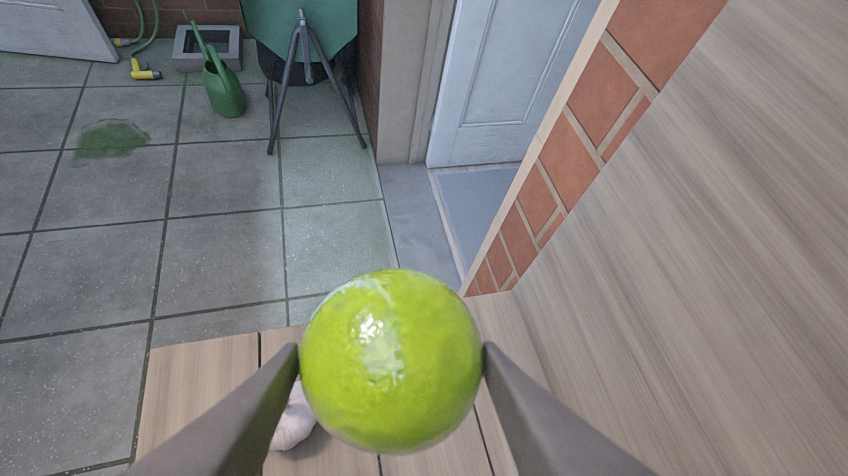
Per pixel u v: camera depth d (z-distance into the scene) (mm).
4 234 1330
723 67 211
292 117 1835
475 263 694
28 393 1085
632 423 313
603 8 329
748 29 197
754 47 196
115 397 1108
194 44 2029
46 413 1065
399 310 107
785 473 206
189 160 1612
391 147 1665
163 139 1655
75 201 1435
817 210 179
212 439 78
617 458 75
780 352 201
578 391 381
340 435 109
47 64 1806
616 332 319
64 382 1112
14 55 1809
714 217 226
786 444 204
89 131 1622
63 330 1187
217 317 1272
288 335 429
